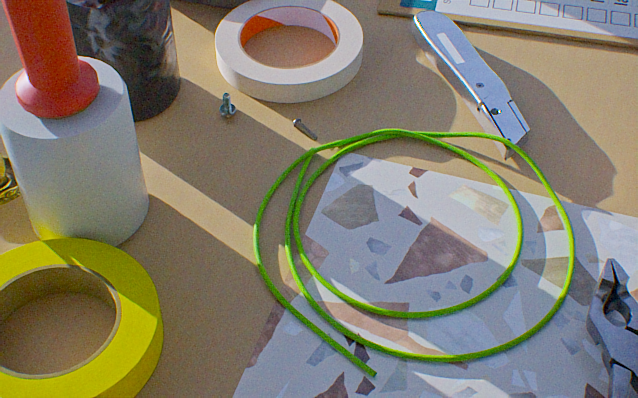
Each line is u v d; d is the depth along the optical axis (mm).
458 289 583
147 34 639
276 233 616
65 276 572
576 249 604
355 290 582
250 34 755
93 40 630
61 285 578
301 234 615
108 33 625
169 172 655
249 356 551
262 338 559
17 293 567
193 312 573
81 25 623
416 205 631
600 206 631
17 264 567
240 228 619
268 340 558
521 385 536
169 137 679
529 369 543
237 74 702
